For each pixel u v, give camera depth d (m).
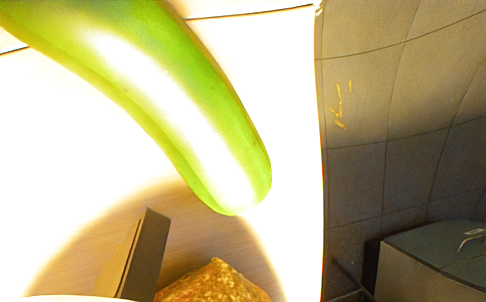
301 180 0.197
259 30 0.151
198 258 0.208
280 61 0.160
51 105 0.153
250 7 0.145
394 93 1.044
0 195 0.169
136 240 0.053
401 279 1.169
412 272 1.104
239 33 0.150
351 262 1.365
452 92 1.089
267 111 0.173
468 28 1.000
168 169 0.180
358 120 1.069
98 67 0.116
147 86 0.121
